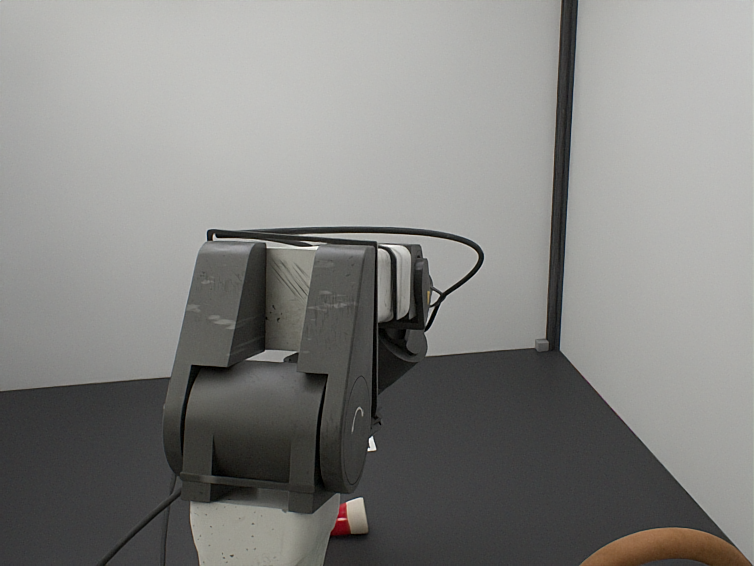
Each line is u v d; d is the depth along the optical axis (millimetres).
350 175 1237
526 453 1045
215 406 372
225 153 1200
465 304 1335
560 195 1274
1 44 1109
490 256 1313
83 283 1236
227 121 1185
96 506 956
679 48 895
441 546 865
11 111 1140
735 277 815
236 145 1198
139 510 946
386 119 1216
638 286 1042
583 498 944
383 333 645
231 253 401
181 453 376
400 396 1215
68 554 870
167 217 1220
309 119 1200
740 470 831
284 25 1151
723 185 825
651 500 936
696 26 856
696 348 904
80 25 1115
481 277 1323
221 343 383
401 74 1197
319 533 374
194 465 371
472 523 903
